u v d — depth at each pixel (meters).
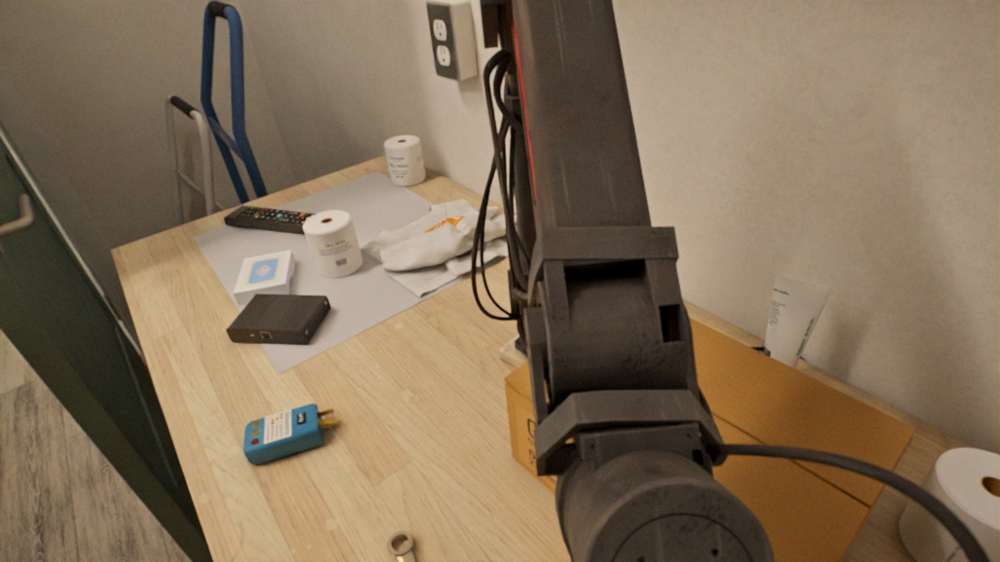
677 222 0.656
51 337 0.837
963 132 0.398
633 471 0.181
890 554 0.407
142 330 0.719
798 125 0.493
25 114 1.481
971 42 0.374
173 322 0.729
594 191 0.246
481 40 0.809
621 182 0.247
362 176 1.094
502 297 0.717
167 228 1.848
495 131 0.319
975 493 0.359
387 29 1.020
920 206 0.442
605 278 0.245
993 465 0.375
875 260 0.488
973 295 0.437
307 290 0.766
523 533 0.445
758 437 0.377
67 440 1.675
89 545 1.372
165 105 1.645
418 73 0.997
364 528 0.460
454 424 0.546
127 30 1.558
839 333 0.547
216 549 0.454
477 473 0.496
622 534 0.166
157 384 0.629
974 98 0.385
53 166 1.569
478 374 0.602
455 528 0.453
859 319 0.524
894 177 0.448
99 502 1.478
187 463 0.531
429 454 0.518
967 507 0.352
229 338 0.677
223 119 1.820
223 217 0.988
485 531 0.449
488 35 0.358
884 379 0.529
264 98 1.875
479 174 0.976
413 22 0.938
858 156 0.464
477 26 0.803
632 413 0.205
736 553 0.165
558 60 0.262
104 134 1.626
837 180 0.486
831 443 0.368
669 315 0.243
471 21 0.806
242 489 0.501
